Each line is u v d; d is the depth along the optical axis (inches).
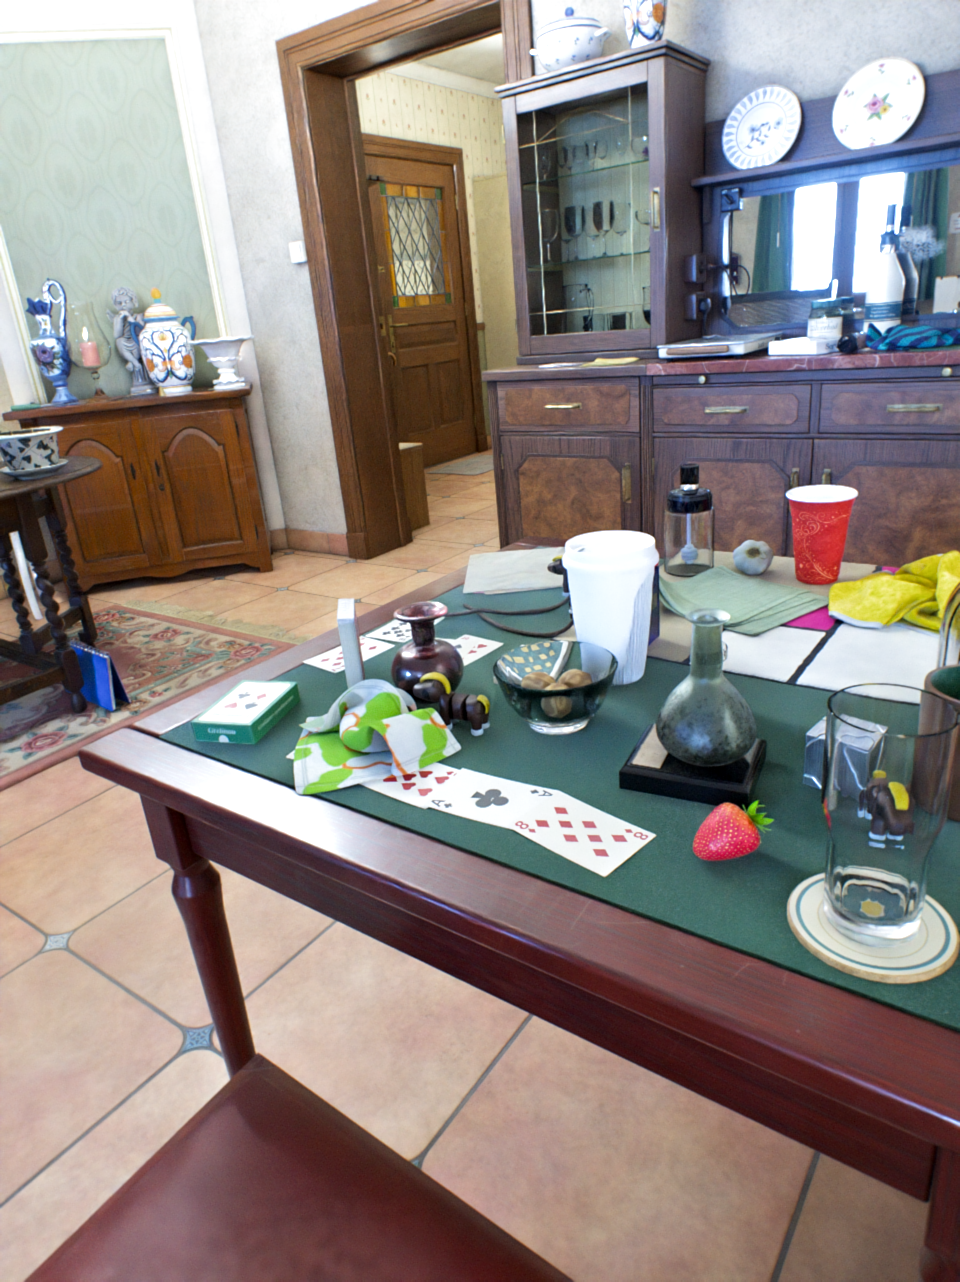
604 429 100.11
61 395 146.25
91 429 141.99
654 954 18.48
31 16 135.13
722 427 91.72
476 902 20.63
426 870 22.01
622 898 20.34
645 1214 41.12
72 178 143.67
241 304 156.19
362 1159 25.50
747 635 35.00
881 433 83.21
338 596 139.77
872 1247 38.83
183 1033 54.51
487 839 23.10
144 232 148.76
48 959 62.22
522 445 107.67
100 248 148.05
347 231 143.41
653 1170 43.16
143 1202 24.79
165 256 150.75
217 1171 25.35
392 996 55.85
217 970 34.07
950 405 78.32
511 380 104.67
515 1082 48.80
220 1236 23.52
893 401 80.98
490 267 256.21
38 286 147.84
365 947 60.47
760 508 92.13
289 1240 23.24
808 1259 38.59
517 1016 53.35
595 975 18.35
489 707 28.76
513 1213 41.73
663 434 96.06
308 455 160.51
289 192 141.23
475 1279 21.96
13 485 91.94
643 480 99.41
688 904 19.93
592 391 99.20
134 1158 46.37
